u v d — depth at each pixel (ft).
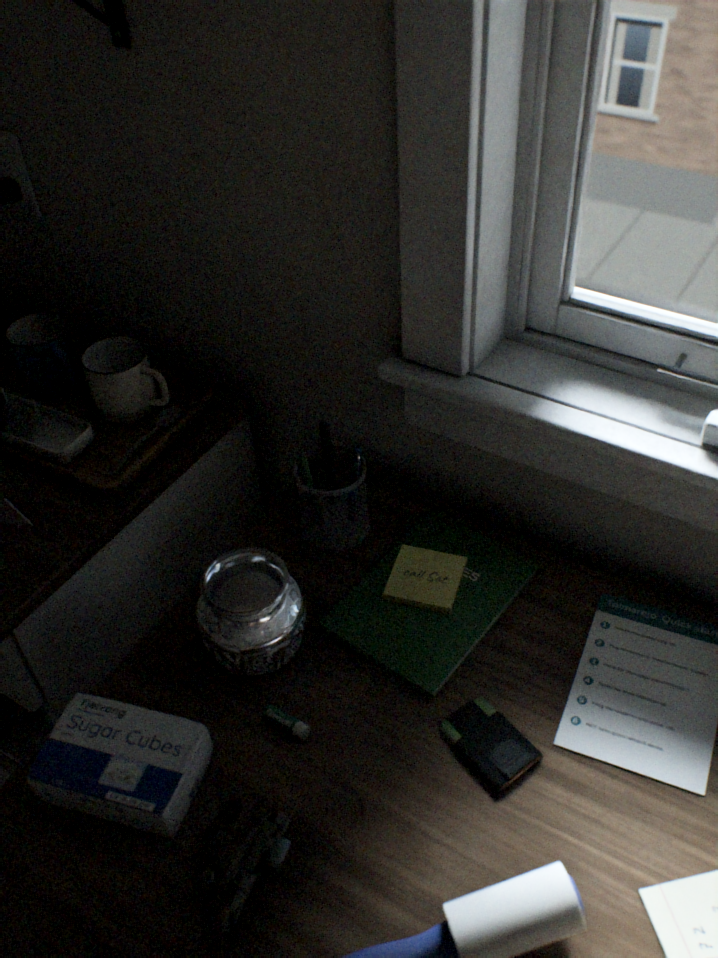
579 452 3.118
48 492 3.536
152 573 3.753
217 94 3.062
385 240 3.064
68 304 4.318
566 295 3.181
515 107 2.756
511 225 3.056
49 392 3.925
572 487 3.306
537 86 2.716
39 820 2.727
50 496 3.519
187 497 3.785
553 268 3.111
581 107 2.723
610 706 2.926
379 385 3.517
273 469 4.255
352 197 3.026
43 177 3.830
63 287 4.253
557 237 3.029
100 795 2.602
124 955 2.440
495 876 2.552
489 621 3.153
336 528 3.383
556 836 2.629
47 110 3.560
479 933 2.276
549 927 2.281
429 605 3.178
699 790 2.706
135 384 3.681
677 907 2.464
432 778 2.776
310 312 3.472
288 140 3.022
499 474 3.467
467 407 3.154
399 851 2.615
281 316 3.573
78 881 2.588
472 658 3.090
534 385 3.150
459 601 3.222
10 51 3.467
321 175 3.038
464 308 2.998
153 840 2.668
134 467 3.517
